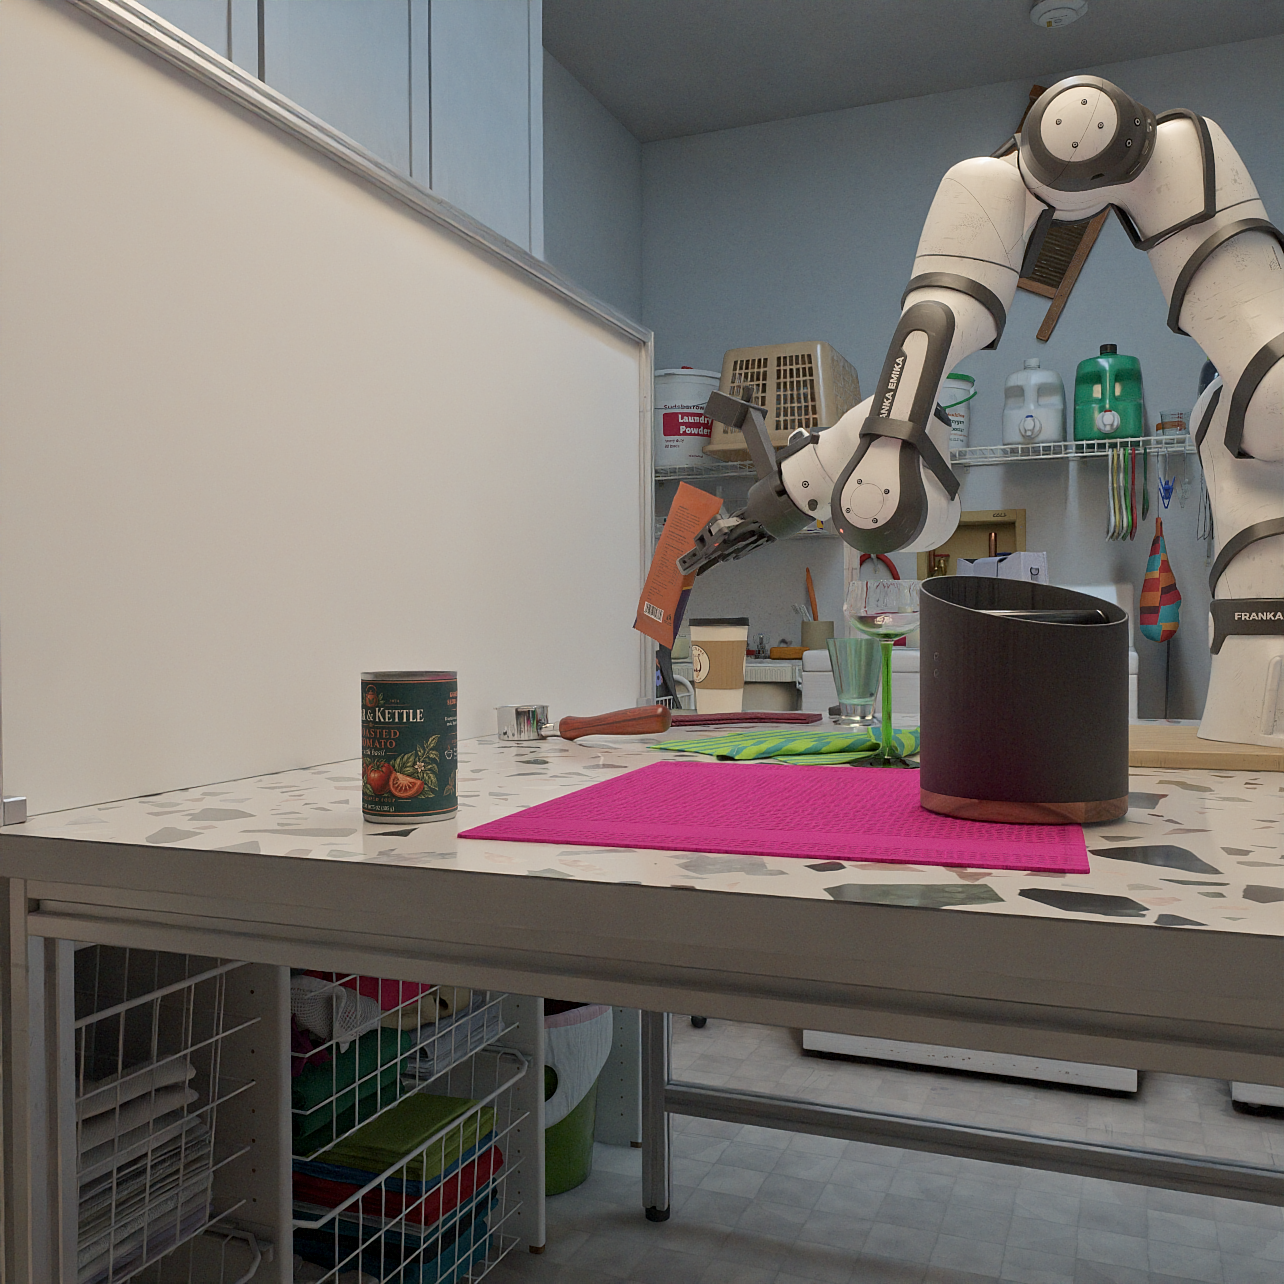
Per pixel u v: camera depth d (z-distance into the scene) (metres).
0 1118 0.799
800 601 3.510
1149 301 3.142
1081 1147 1.684
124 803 0.912
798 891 0.597
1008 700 0.776
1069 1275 1.756
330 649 1.175
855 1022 0.586
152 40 0.936
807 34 3.005
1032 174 1.181
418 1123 1.687
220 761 1.030
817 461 1.325
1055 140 1.135
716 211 3.590
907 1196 2.002
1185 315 1.186
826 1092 2.451
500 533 1.502
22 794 0.843
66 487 0.878
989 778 0.783
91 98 0.900
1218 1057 0.527
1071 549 3.224
